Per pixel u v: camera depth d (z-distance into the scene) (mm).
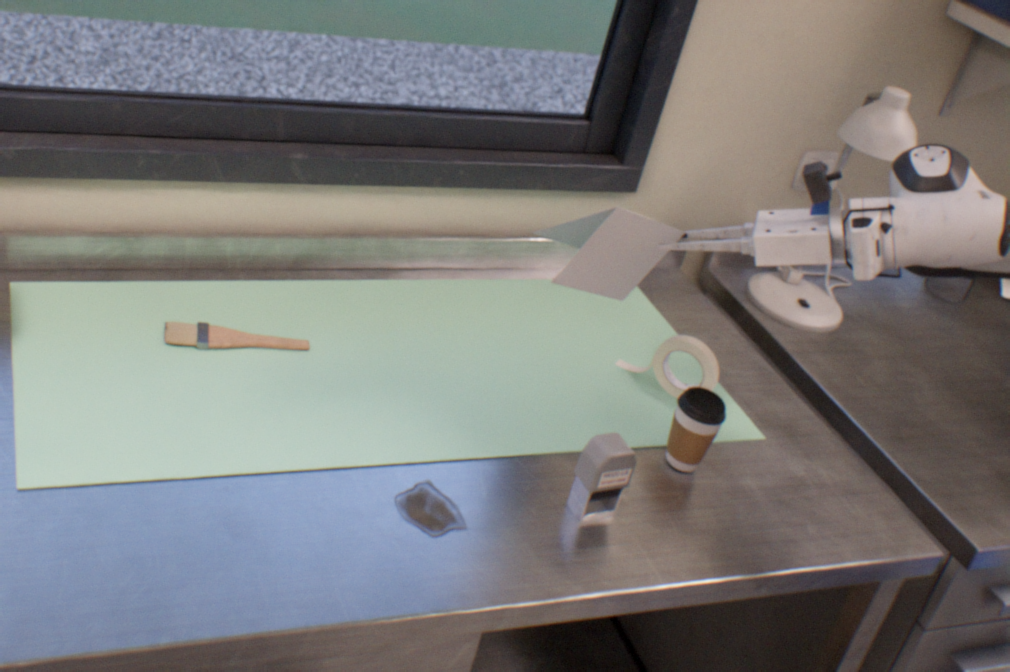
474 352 1721
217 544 1289
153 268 1756
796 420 1730
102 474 1348
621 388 1711
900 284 2210
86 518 1286
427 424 1547
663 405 1693
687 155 2007
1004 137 2230
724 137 2014
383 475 1444
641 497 1502
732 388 1774
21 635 1135
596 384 1708
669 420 1662
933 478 1665
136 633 1163
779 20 1931
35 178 1655
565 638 2169
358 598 1259
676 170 2015
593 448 1414
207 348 1597
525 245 1958
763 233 1425
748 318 2003
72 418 1423
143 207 1730
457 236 1915
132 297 1678
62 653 1125
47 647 1128
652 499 1503
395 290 1834
